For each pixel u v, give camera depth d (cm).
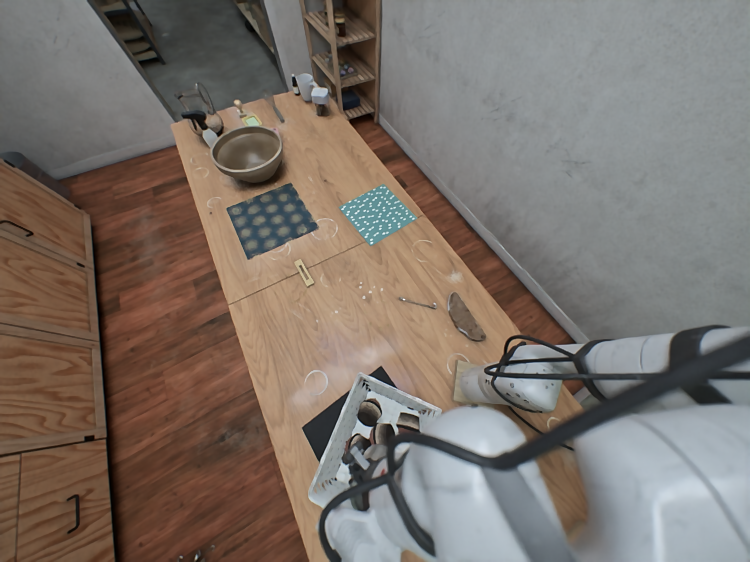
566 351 35.3
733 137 80.1
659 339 26.9
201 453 138.2
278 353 77.2
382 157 249.1
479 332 79.9
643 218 109.3
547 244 156.9
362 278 89.4
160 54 330.3
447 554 12.5
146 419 144.9
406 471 18.7
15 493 93.6
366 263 92.2
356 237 97.3
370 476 28.2
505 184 164.7
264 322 81.5
